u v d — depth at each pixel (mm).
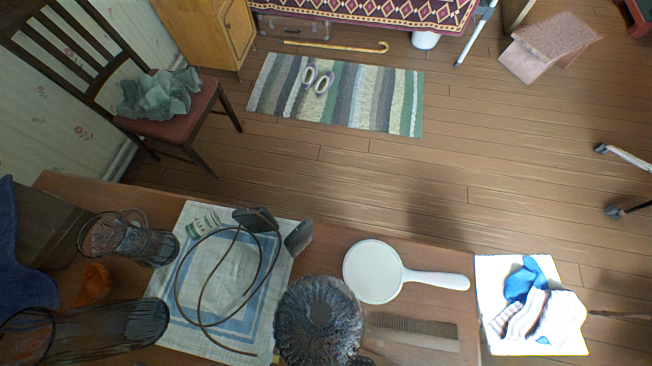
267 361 405
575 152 1572
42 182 562
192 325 439
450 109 1727
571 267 1288
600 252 1317
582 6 2182
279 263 481
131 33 1383
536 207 1424
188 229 476
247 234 506
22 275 432
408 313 444
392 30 2081
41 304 453
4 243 427
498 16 2140
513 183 1488
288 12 1748
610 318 1191
